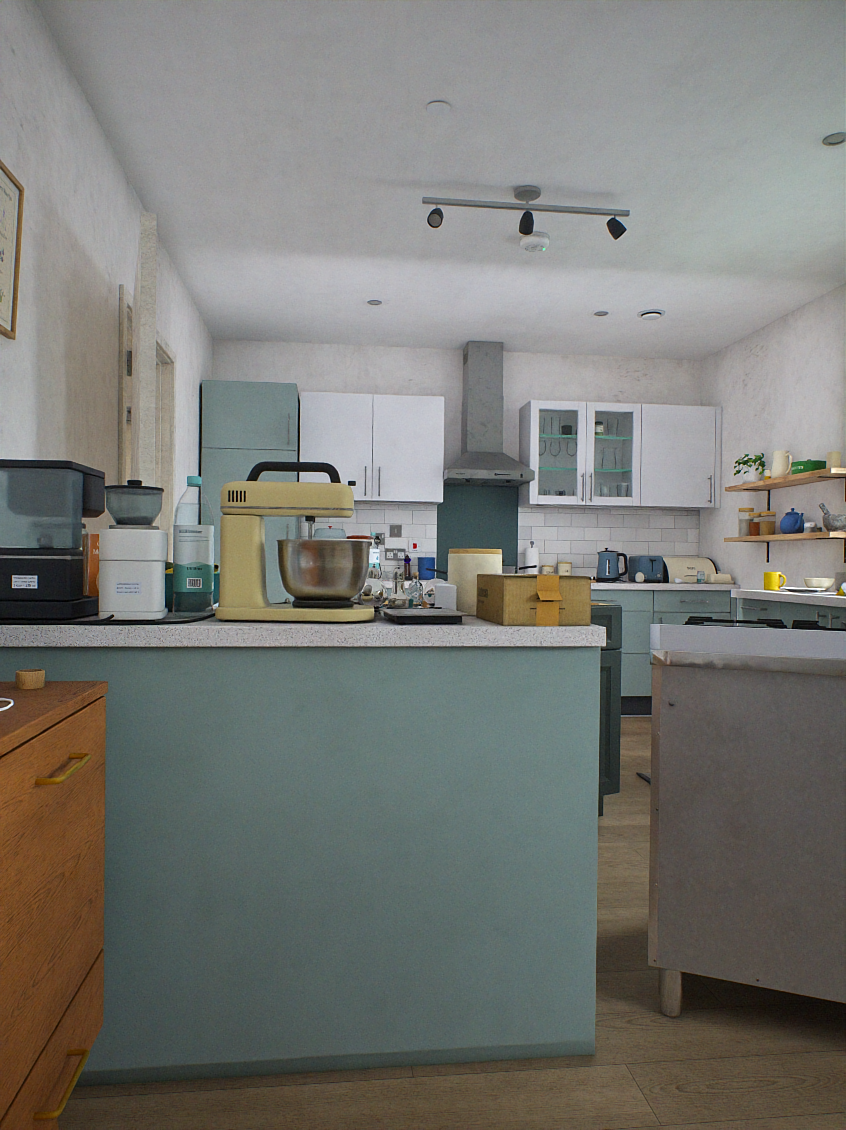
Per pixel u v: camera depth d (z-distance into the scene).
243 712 1.576
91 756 1.209
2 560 1.611
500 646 1.635
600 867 2.699
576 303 4.680
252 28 2.289
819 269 4.098
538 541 5.798
